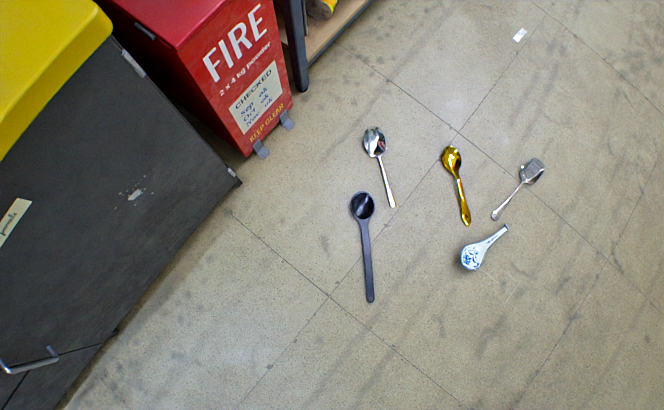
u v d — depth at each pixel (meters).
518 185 1.013
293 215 0.999
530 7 1.109
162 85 0.938
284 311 0.961
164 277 0.973
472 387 0.929
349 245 0.987
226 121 0.764
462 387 0.929
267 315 0.959
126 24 0.569
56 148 0.377
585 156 1.028
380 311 0.961
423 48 1.078
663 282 0.968
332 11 0.898
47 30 0.274
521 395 0.925
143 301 0.963
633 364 0.932
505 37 1.088
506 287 0.970
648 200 1.008
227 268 0.977
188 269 0.977
